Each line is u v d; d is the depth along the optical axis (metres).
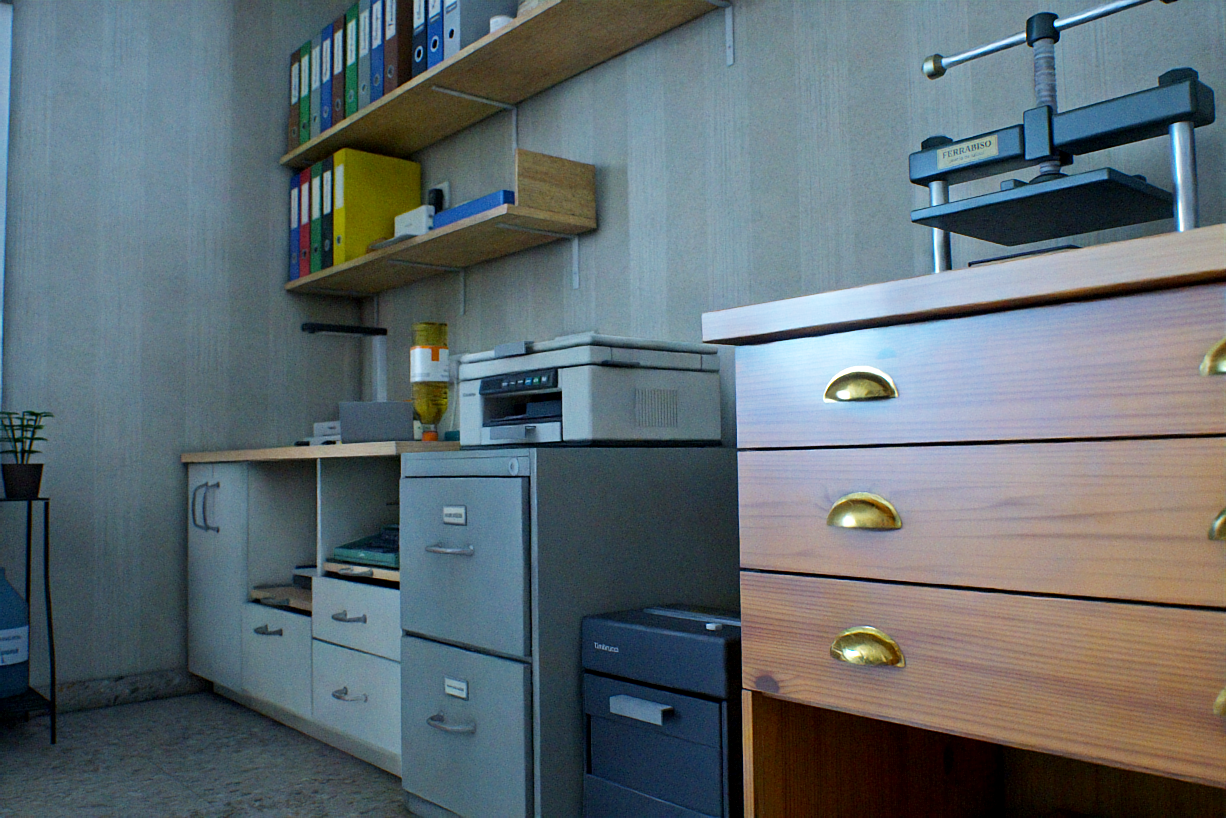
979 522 1.076
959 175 1.563
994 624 1.060
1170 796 1.492
